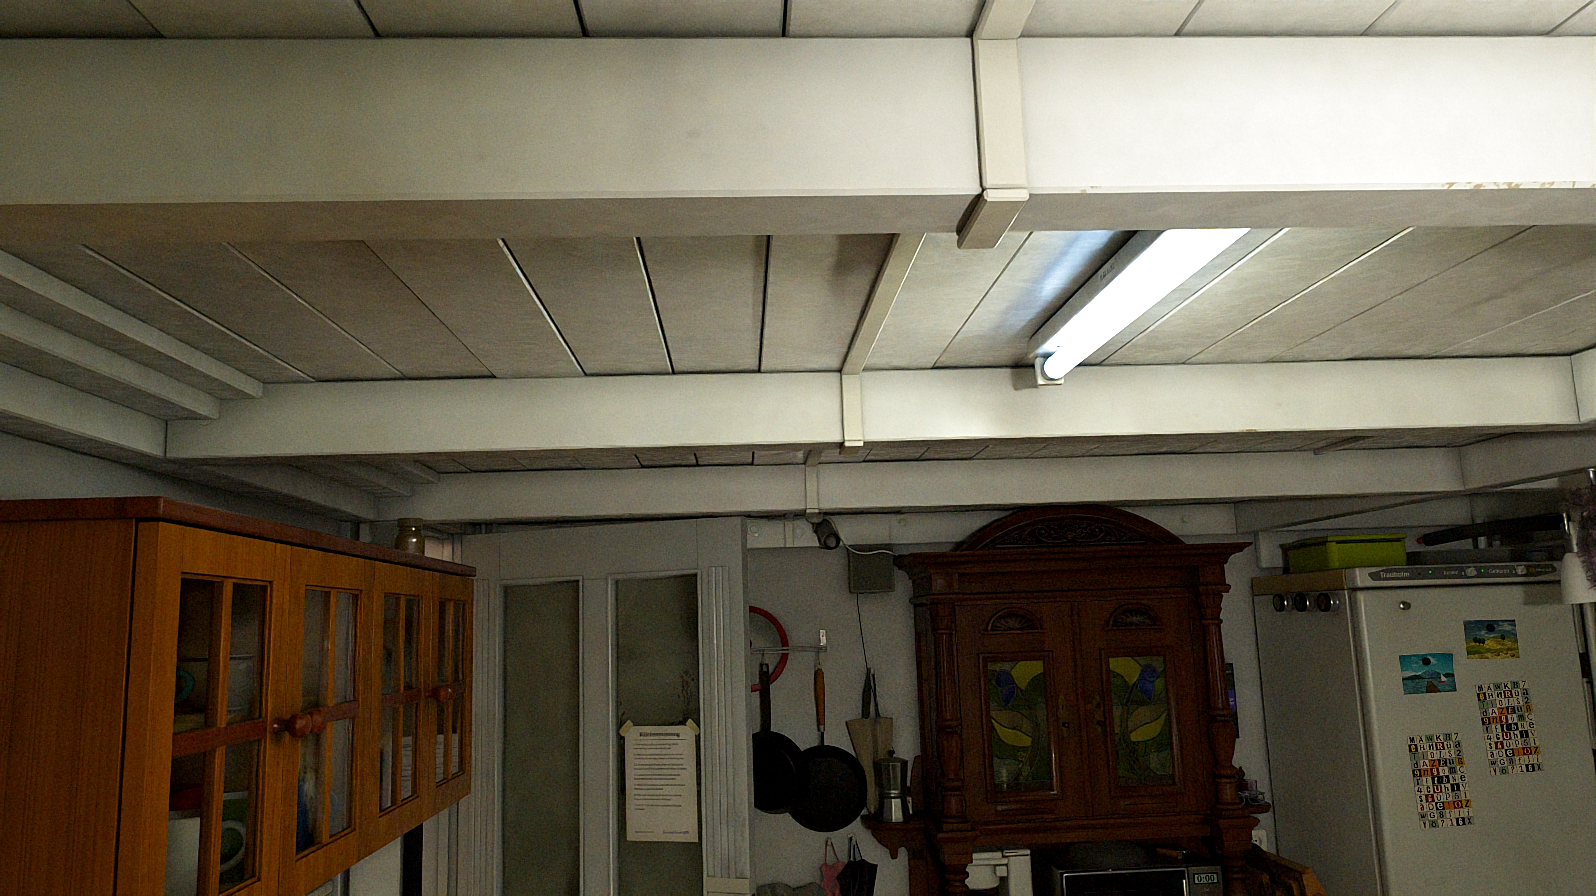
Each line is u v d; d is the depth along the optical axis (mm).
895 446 1573
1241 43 672
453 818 3164
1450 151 669
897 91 654
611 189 634
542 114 639
